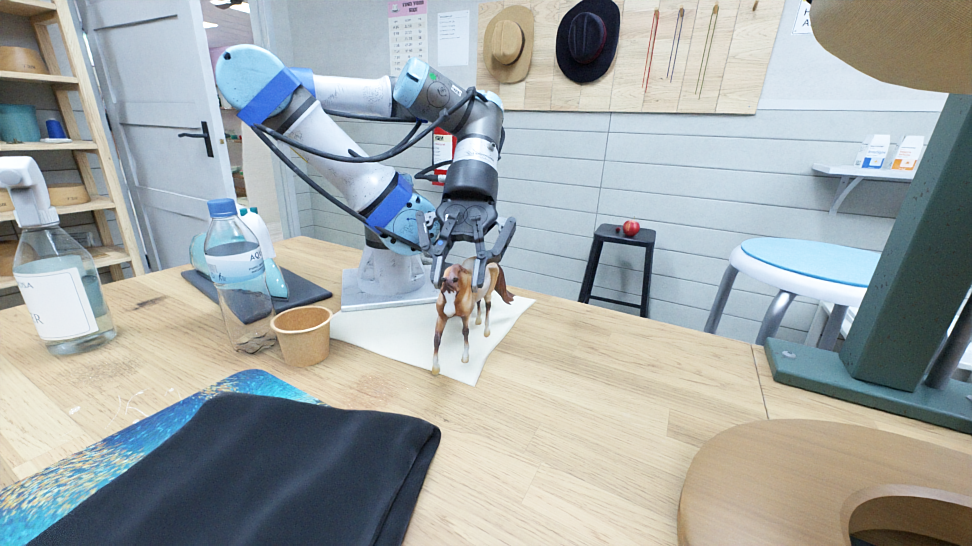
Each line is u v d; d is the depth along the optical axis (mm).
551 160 2167
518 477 351
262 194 4152
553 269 2355
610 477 354
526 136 2196
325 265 845
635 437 402
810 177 1648
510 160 2285
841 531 267
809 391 487
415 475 339
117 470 340
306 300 656
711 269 1934
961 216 396
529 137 2189
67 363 483
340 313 634
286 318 517
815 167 1587
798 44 1550
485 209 502
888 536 341
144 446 365
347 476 323
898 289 436
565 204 2201
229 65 407
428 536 297
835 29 192
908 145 1381
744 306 1911
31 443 366
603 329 619
